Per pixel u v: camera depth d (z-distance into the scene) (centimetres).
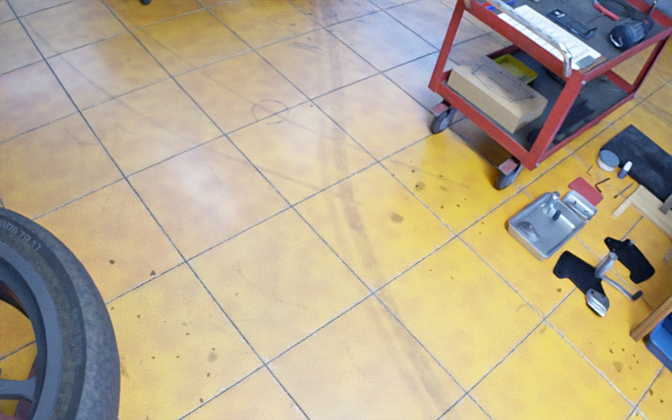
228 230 145.4
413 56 212.5
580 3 168.4
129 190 148.6
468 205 165.1
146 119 167.3
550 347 137.2
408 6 238.9
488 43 229.8
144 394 113.9
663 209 175.3
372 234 152.1
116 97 172.3
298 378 122.3
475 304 142.5
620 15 168.9
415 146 178.3
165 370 118.2
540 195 173.3
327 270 142.3
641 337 139.8
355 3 232.8
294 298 135.5
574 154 190.4
